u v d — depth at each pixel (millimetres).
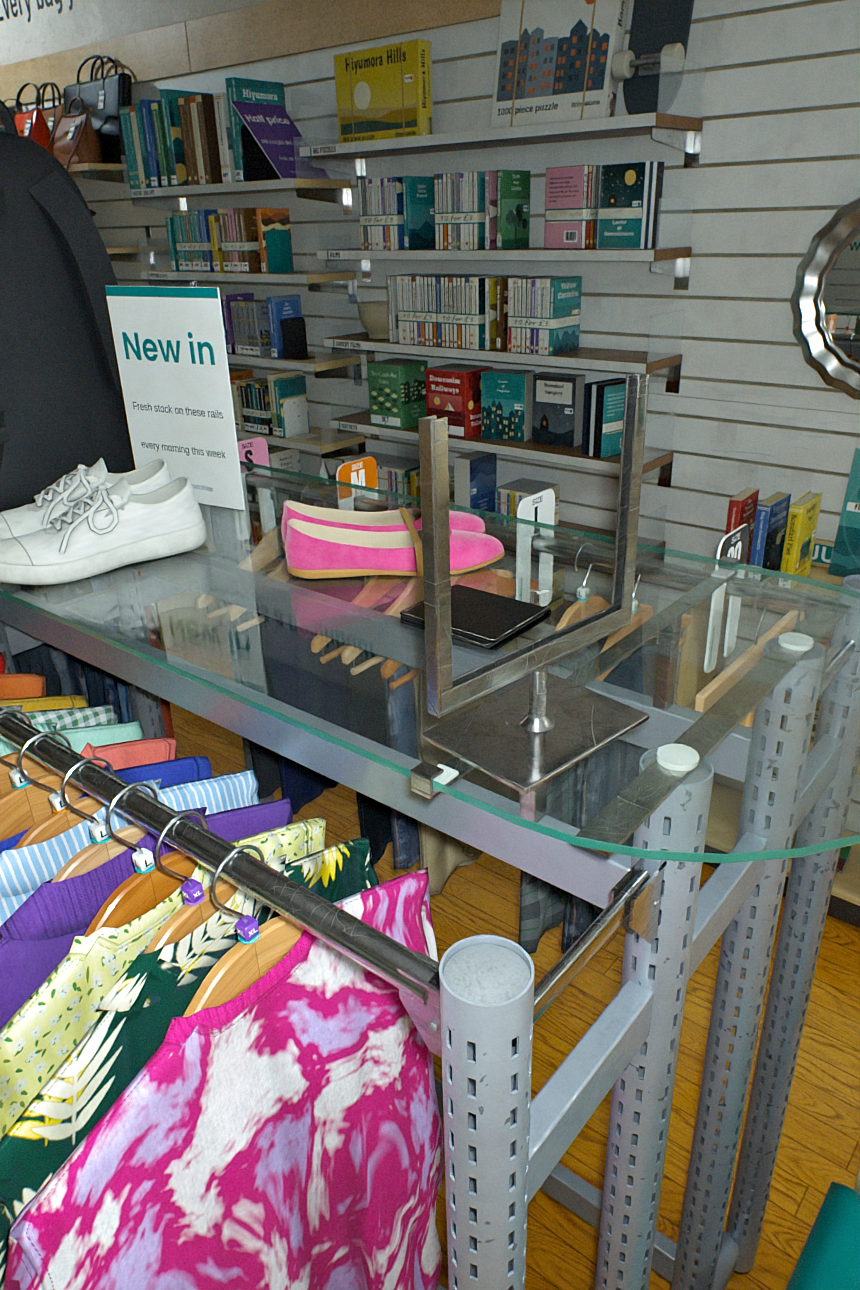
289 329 3042
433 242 2668
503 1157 562
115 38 3304
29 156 1231
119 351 1290
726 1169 1170
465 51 2474
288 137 2838
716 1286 1495
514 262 2602
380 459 3058
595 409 2409
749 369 2286
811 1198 1709
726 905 875
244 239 2967
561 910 1518
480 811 844
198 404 1252
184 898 751
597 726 708
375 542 1076
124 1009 706
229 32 2958
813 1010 2109
